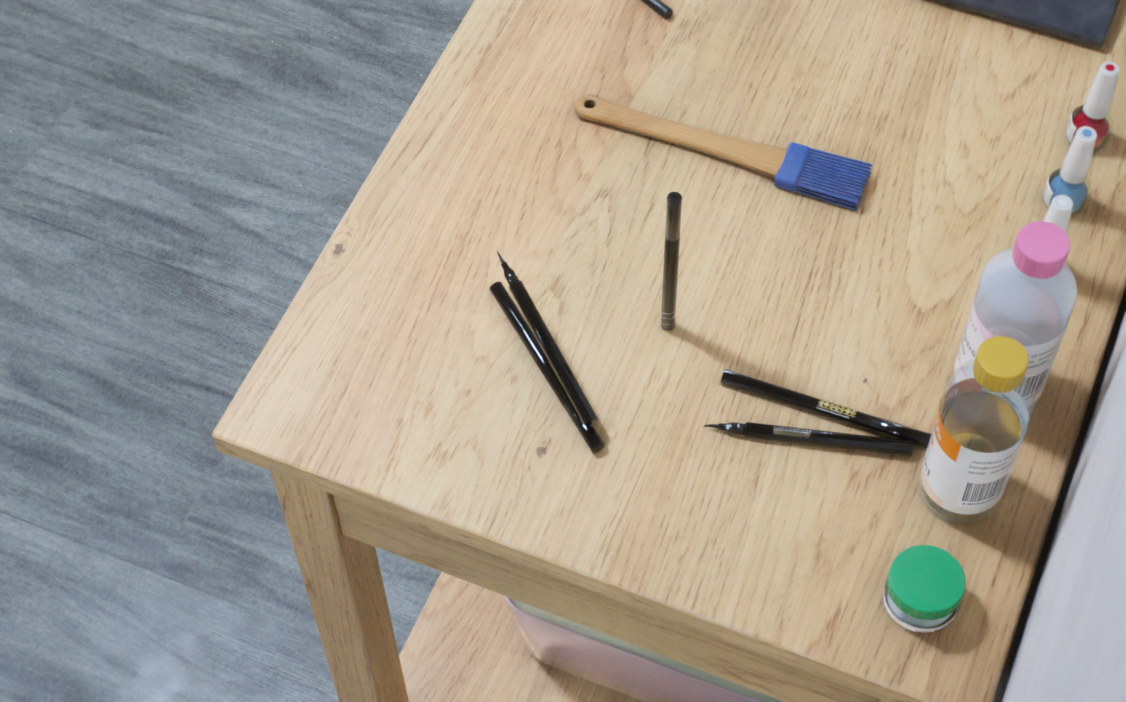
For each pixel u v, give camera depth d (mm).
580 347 1220
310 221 2215
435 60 2349
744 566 1132
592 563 1135
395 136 1318
